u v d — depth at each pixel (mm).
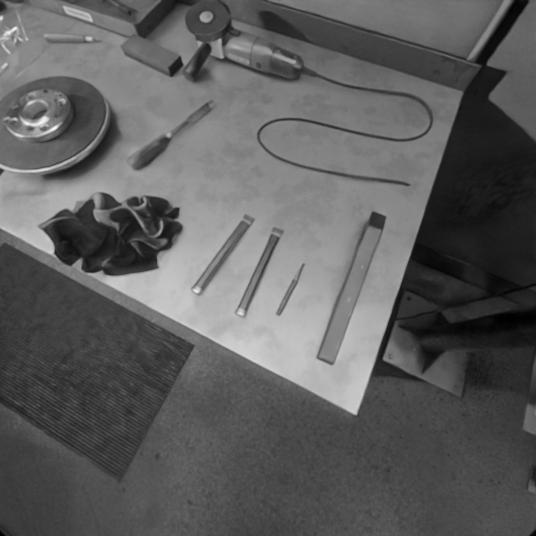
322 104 639
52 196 559
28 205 552
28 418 1198
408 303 1354
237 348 457
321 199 553
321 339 461
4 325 1334
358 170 576
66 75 677
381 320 471
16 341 1310
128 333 1321
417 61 638
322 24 660
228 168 580
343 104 639
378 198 553
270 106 638
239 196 556
